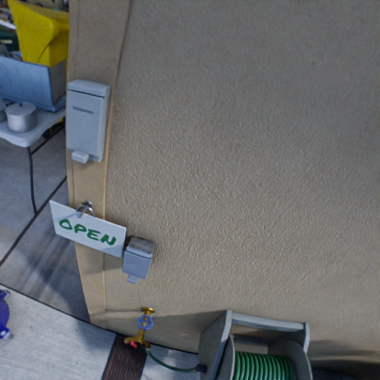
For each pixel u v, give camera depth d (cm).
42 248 156.9
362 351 105.3
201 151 45.0
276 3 26.8
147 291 84.8
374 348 99.9
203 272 70.3
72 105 38.3
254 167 45.3
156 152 46.7
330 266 60.7
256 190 48.6
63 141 252.3
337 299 72.3
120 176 52.0
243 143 42.5
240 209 52.5
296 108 36.4
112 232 60.8
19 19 182.7
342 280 64.5
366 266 58.8
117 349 124.0
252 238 57.7
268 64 32.8
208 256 64.9
